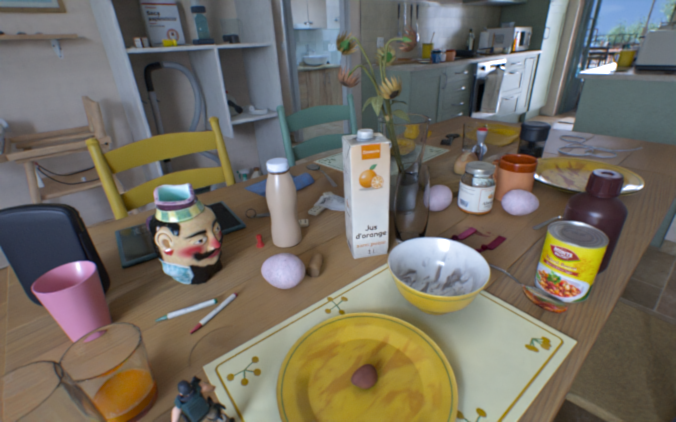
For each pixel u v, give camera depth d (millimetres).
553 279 513
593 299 518
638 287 1625
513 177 788
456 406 353
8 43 1628
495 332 463
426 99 3028
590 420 1084
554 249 500
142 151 1021
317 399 379
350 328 461
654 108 1734
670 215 1823
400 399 375
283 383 386
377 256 644
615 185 502
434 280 543
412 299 460
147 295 570
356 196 581
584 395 702
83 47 1813
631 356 785
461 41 4052
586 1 4360
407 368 410
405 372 405
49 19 1695
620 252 623
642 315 889
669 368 749
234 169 2616
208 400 318
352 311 510
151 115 2126
